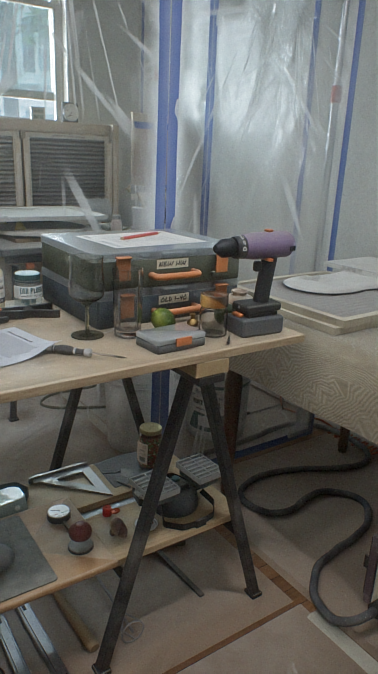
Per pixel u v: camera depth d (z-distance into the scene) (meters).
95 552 1.314
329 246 2.268
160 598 1.579
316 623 1.515
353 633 1.489
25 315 1.357
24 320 1.348
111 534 1.388
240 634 1.473
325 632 1.487
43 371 1.044
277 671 1.369
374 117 2.235
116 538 1.392
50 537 1.359
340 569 1.720
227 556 1.756
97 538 1.362
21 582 1.211
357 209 2.368
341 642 1.458
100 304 1.277
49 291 1.504
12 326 1.299
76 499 1.541
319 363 1.430
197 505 1.523
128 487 1.606
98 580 1.592
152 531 1.423
